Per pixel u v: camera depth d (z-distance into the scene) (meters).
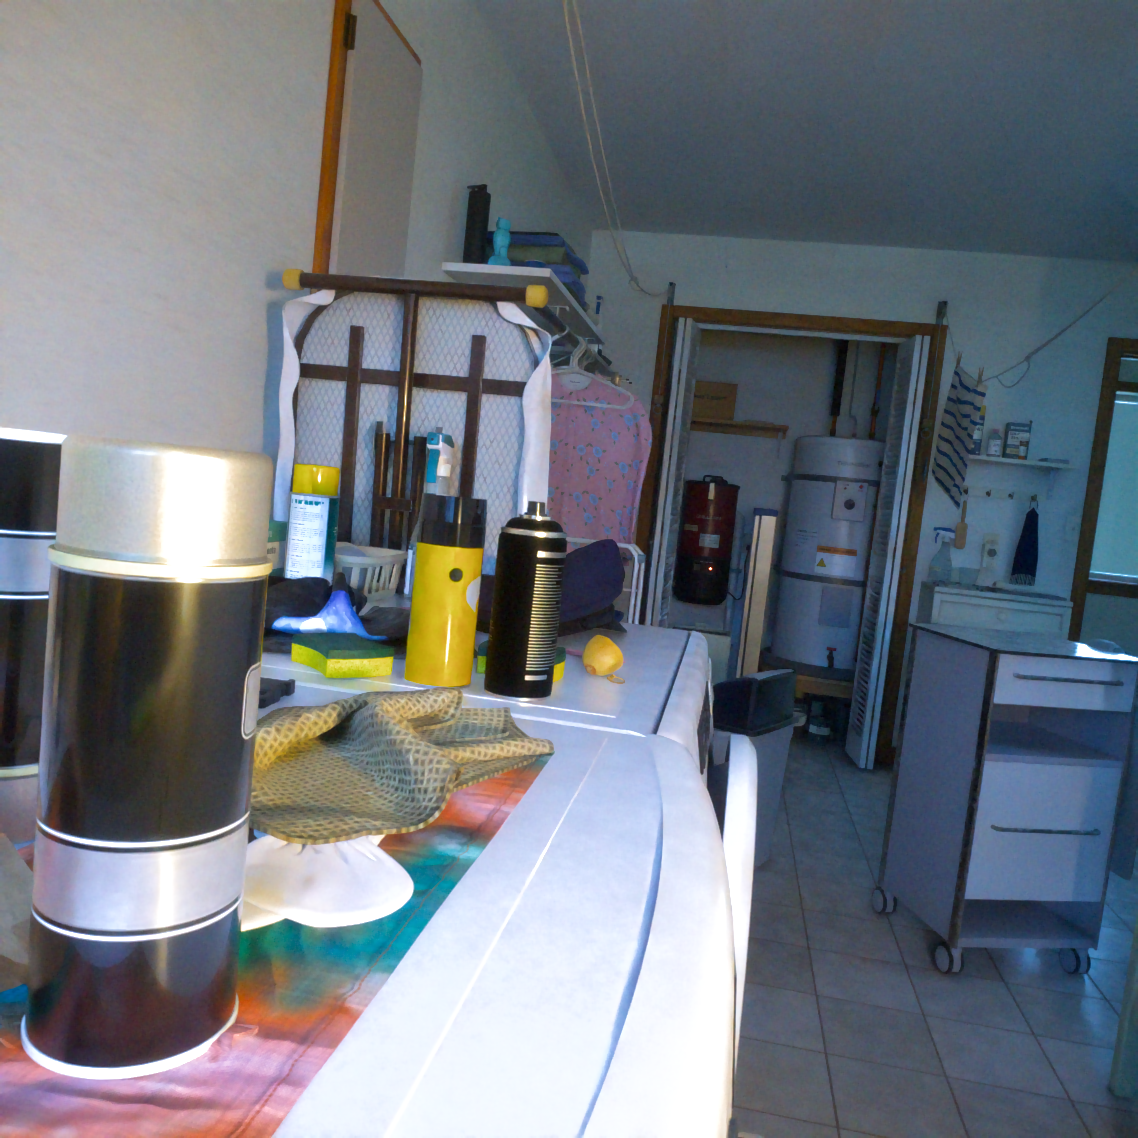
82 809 0.278
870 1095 1.919
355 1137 0.274
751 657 4.808
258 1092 0.287
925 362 4.218
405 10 2.100
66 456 0.280
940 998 2.345
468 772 0.615
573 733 0.755
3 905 0.369
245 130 1.528
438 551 0.875
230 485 0.285
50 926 0.285
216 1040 0.306
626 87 2.987
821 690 4.786
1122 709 2.452
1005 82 2.679
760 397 5.400
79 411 1.225
